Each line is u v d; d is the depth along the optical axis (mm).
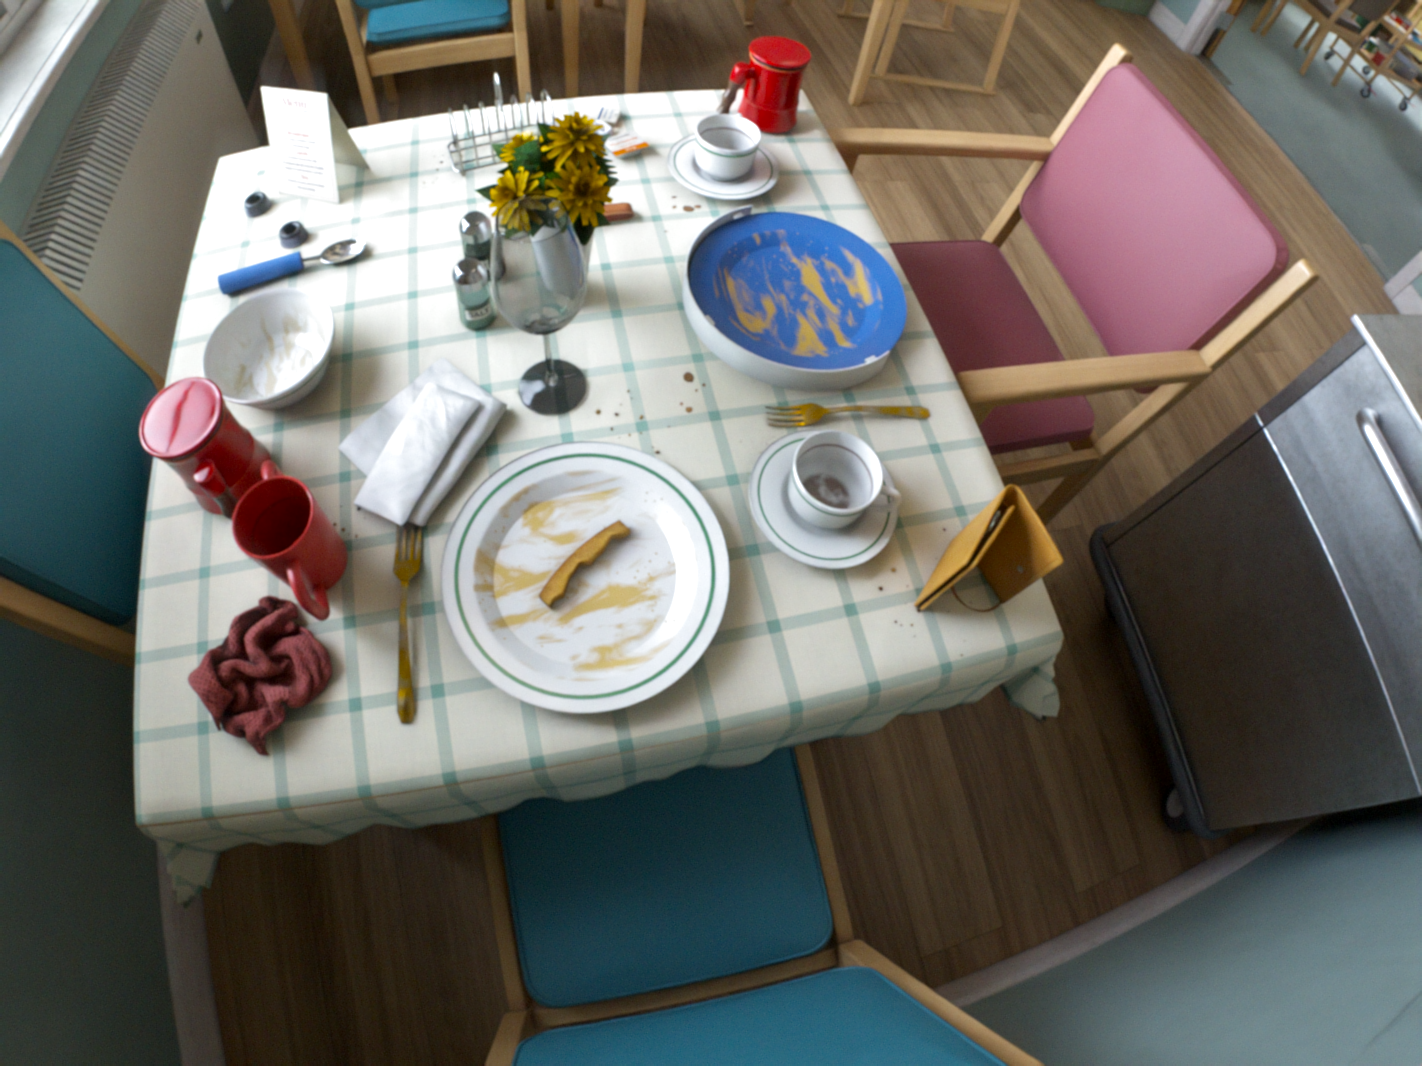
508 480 648
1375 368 739
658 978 744
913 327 810
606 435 702
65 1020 642
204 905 1061
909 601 663
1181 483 1150
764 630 636
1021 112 2398
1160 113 904
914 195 2056
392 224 799
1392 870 775
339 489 647
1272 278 813
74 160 882
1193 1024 659
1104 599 1502
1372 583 791
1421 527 656
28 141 812
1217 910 1005
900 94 2321
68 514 640
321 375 670
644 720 592
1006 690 783
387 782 544
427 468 639
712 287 777
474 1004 1068
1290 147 2797
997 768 1346
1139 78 928
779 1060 469
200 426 531
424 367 714
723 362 755
